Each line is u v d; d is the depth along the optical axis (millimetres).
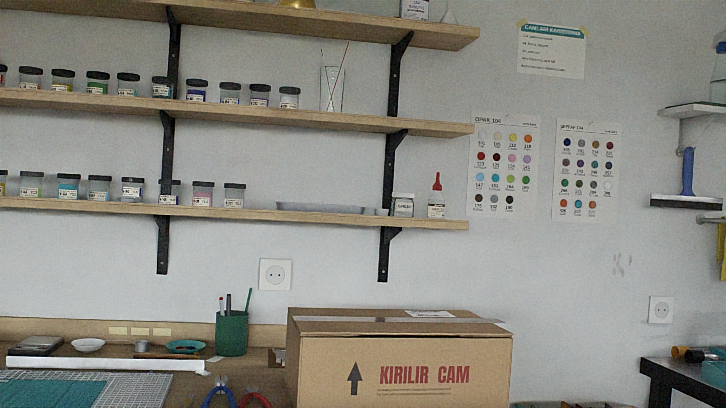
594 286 1830
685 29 1862
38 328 1532
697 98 1875
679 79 1862
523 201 1776
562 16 1787
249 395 1214
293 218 1476
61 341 1504
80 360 1341
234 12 1454
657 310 1861
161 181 1471
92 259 1576
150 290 1604
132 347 1548
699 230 1890
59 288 1563
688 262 1886
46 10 1506
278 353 1536
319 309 1364
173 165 1606
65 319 1544
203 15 1493
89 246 1574
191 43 1605
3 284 1538
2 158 1530
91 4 1439
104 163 1575
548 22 1780
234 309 1644
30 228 1547
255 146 1642
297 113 1470
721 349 1724
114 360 1355
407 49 1708
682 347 1828
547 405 1814
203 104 1431
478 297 1765
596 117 1815
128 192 1440
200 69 1611
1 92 1351
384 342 1170
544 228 1795
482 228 1761
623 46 1825
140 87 1585
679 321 1886
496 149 1758
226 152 1629
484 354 1214
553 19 1782
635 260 1852
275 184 1654
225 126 1626
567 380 1823
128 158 1585
